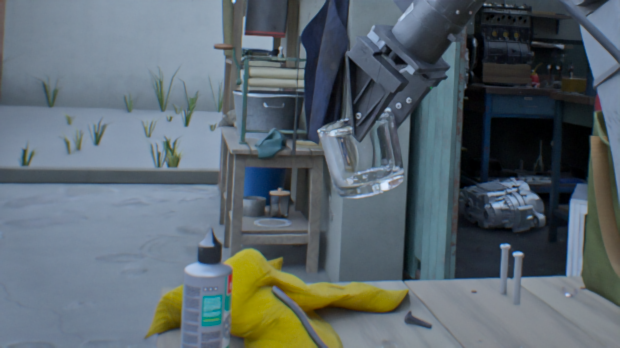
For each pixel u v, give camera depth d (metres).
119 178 6.069
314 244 3.924
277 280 0.793
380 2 3.681
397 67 0.952
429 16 0.857
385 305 0.880
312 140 3.689
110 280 3.634
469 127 6.512
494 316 0.893
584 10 0.611
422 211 3.673
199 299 0.690
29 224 4.628
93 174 6.019
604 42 0.552
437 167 3.494
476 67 6.016
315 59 3.809
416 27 0.863
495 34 6.011
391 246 3.706
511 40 6.042
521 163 6.511
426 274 3.570
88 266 3.838
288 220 4.161
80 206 5.192
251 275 0.766
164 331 0.795
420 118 3.775
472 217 5.245
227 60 5.766
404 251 3.924
